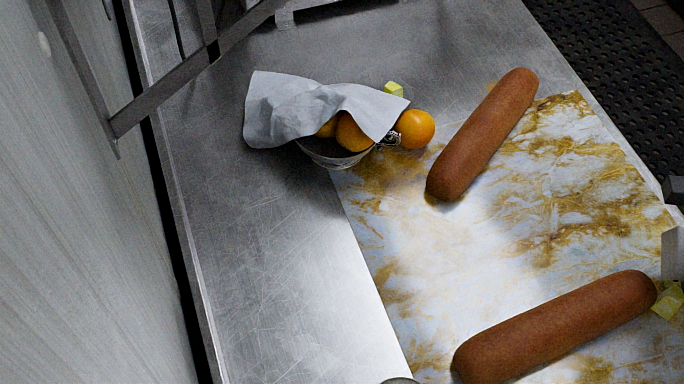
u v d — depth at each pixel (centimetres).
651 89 237.0
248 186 101.7
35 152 29.8
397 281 92.7
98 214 41.6
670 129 226.4
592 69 243.7
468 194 101.4
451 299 91.3
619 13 261.8
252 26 54.1
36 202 27.6
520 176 103.6
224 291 91.5
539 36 122.3
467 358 82.1
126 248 49.5
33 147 29.7
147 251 62.6
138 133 91.5
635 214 100.0
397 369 85.6
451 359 86.4
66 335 26.5
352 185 102.0
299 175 103.1
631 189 102.6
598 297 86.0
